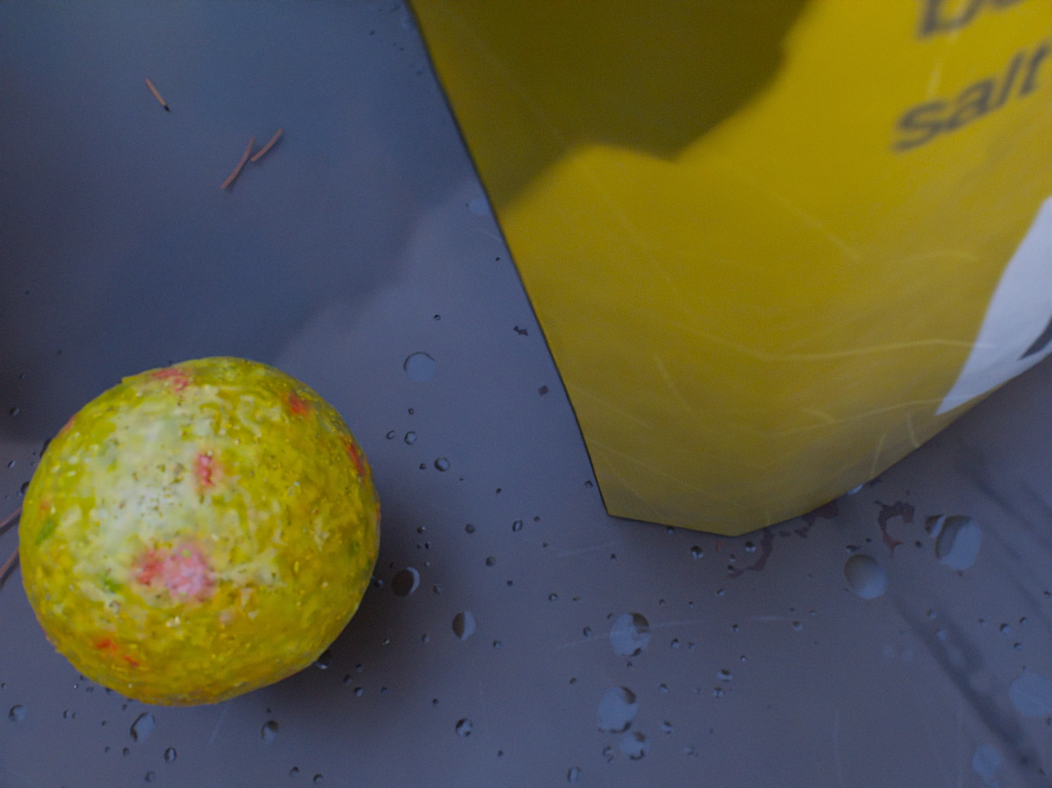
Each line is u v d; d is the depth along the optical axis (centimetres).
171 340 18.2
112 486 10.8
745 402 9.3
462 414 15.9
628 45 5.5
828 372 9.2
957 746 11.9
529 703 13.4
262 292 18.3
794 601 13.2
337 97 20.6
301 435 11.9
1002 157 6.9
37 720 14.9
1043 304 9.7
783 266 7.2
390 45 21.0
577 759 12.8
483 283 17.2
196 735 14.2
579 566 14.2
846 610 13.0
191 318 18.4
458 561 14.6
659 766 12.6
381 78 20.5
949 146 6.4
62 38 24.0
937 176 6.7
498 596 14.2
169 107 21.7
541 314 9.1
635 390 10.0
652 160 6.4
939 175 6.7
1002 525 13.1
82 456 11.2
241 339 17.8
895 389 10.5
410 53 20.7
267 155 20.2
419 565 14.8
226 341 17.9
